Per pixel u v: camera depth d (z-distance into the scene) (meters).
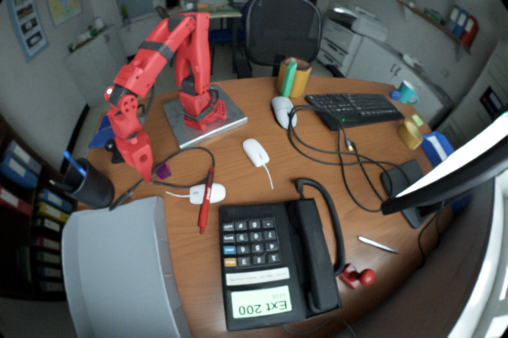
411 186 0.231
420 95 0.976
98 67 1.204
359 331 0.178
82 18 0.880
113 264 0.225
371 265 0.262
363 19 1.156
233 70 1.802
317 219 0.248
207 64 0.238
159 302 0.208
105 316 0.163
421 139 0.404
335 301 0.168
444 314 0.067
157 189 0.318
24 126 0.482
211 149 0.374
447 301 0.085
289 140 0.401
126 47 1.899
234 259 0.227
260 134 0.404
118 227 0.264
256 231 0.261
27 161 0.431
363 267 0.261
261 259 0.229
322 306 0.166
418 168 0.381
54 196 0.675
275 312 0.181
